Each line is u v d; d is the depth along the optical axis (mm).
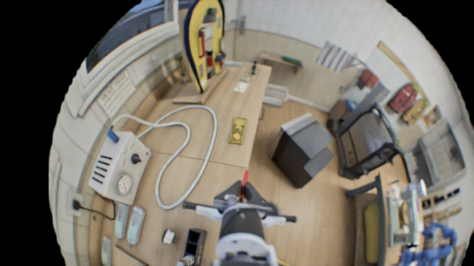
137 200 325
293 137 1011
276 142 1207
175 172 390
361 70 1137
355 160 1340
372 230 1042
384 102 1433
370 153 1103
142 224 304
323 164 1161
